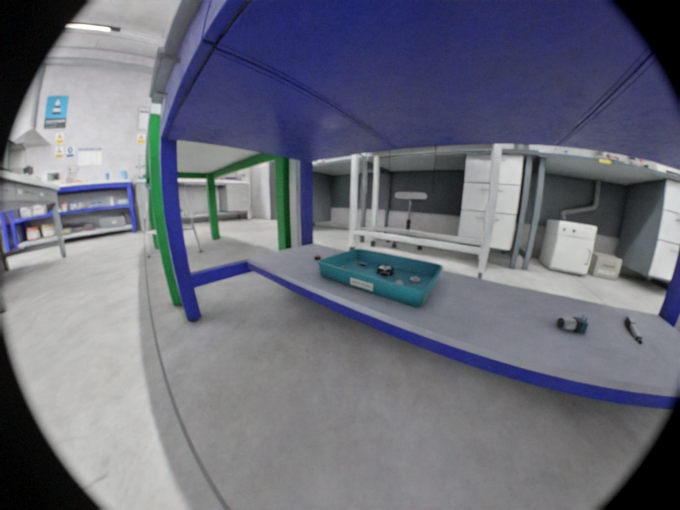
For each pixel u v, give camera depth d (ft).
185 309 1.809
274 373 1.413
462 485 0.633
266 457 0.792
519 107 0.842
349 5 0.410
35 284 1.594
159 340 1.516
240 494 0.569
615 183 3.376
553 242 3.991
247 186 12.978
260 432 0.933
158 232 1.852
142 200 7.806
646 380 0.368
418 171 7.184
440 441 0.906
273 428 0.974
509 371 0.833
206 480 0.583
